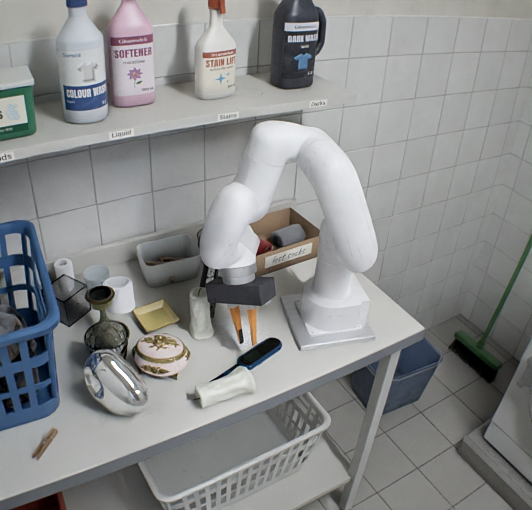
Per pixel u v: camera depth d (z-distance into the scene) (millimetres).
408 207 2004
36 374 964
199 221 1494
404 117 1742
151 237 1422
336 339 1192
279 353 1167
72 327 1191
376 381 1388
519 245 2280
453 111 1858
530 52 1924
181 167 1401
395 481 1878
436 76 1721
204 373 1105
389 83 1628
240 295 1059
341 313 1180
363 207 945
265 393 1069
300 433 1675
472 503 1795
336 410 2155
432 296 2454
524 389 1668
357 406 2177
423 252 2219
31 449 909
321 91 1259
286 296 1310
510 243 2322
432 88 1740
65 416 981
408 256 2173
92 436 949
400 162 1847
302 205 1706
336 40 1442
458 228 2272
